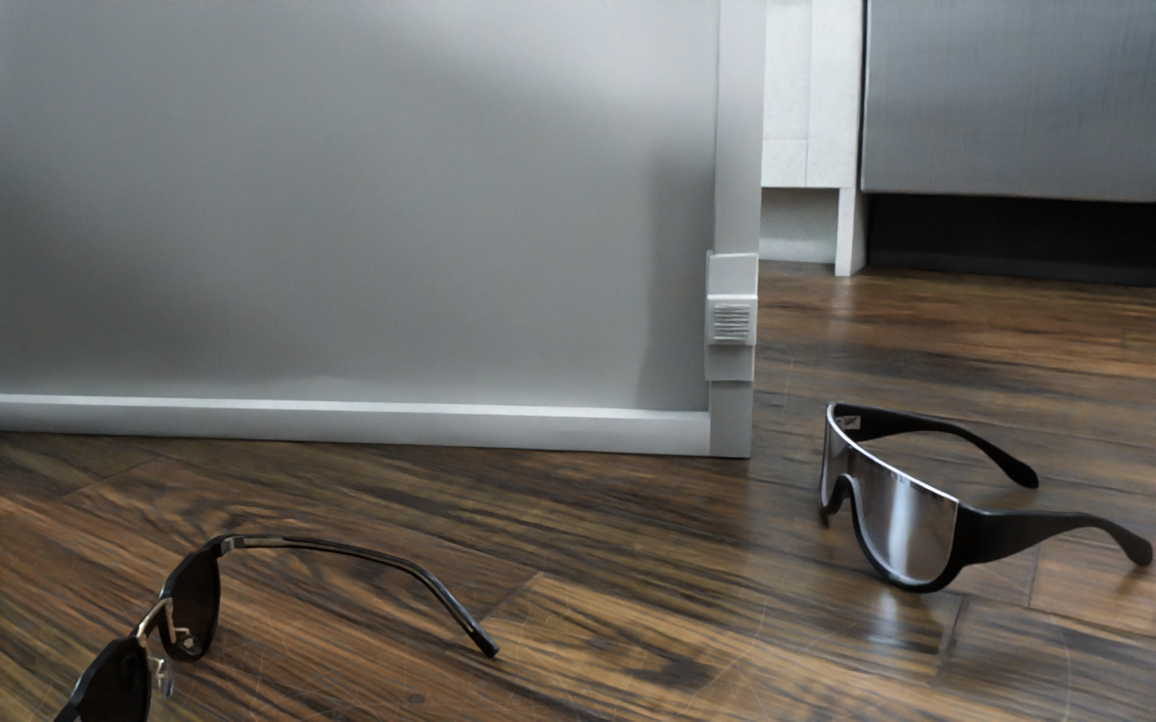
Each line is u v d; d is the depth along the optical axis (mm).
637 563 454
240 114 607
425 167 587
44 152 652
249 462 618
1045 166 913
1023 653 358
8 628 429
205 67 603
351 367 642
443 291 608
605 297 583
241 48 594
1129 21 838
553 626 405
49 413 696
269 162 612
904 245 1100
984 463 542
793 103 1077
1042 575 414
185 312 662
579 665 376
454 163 581
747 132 518
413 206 596
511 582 444
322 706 360
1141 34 835
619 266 575
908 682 349
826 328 864
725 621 401
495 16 549
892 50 978
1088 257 977
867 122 1015
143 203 644
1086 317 847
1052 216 990
